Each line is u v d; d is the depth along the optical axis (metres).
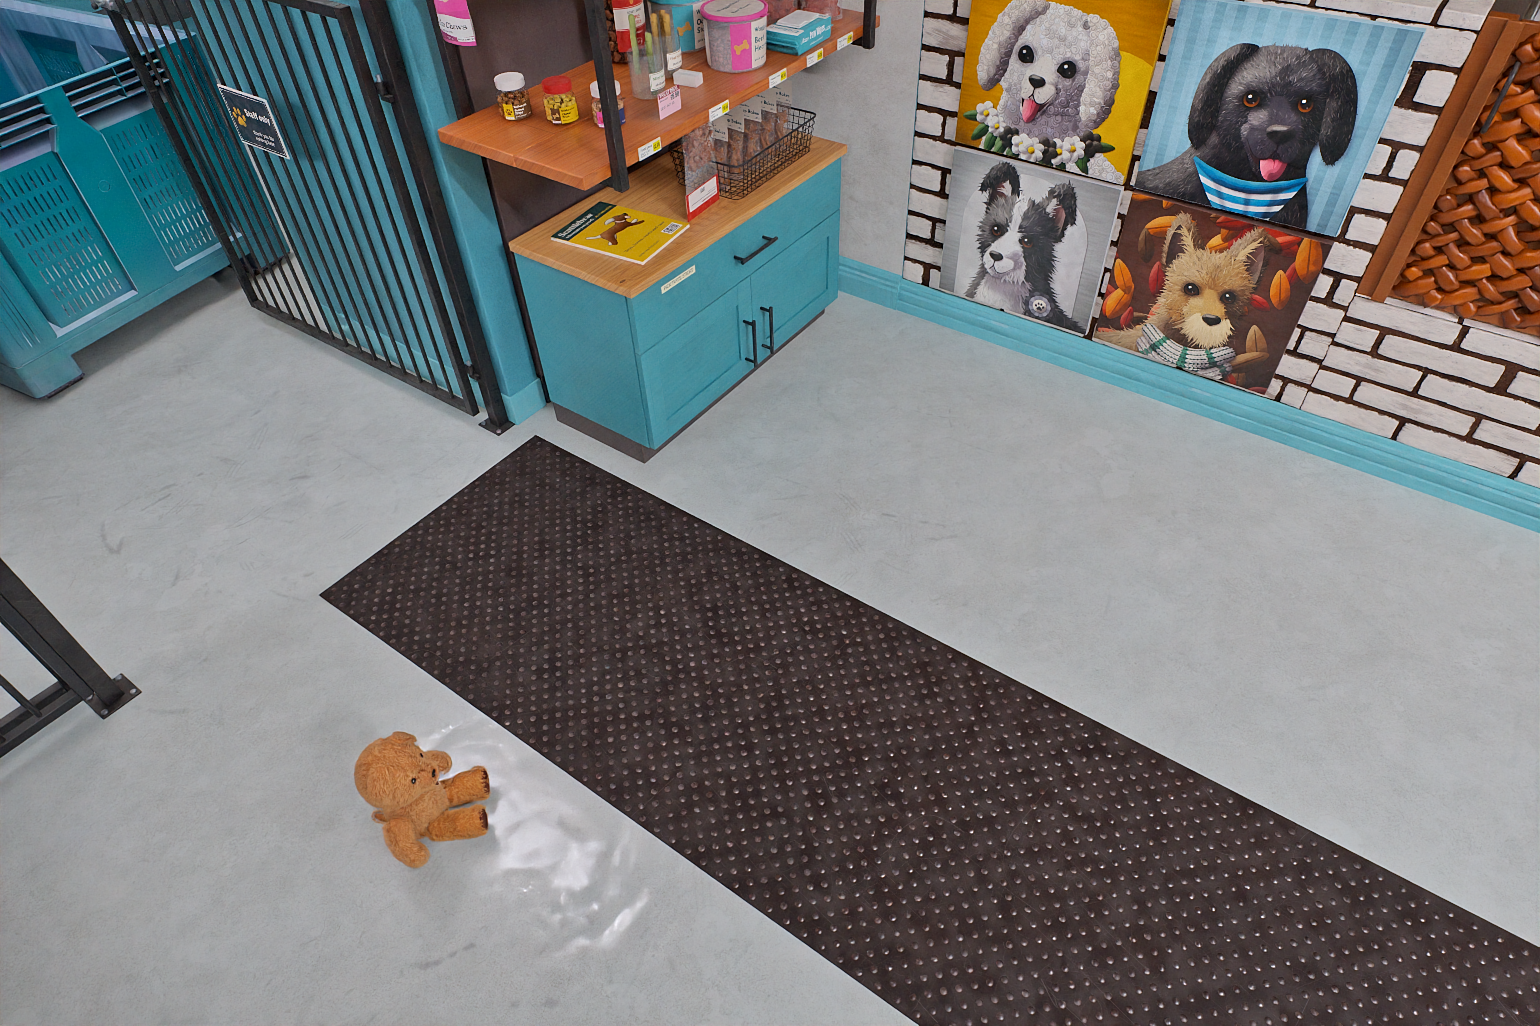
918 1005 1.594
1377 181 2.099
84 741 2.015
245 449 2.695
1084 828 1.810
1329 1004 1.577
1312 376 2.446
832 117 2.837
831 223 2.809
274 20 2.107
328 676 2.119
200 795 1.916
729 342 2.628
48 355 2.818
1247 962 1.628
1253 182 2.228
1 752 1.930
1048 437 2.635
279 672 2.131
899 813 1.843
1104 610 2.191
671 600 2.246
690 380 2.544
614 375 2.422
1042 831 1.807
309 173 2.582
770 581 2.280
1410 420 2.370
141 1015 1.620
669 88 2.172
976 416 2.709
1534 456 2.246
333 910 1.740
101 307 2.930
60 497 2.572
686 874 1.770
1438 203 2.054
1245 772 1.887
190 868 1.806
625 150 1.939
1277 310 2.374
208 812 1.889
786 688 2.058
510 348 2.594
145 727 2.036
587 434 2.690
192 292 3.320
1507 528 2.340
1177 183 2.333
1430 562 2.268
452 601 2.263
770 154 2.601
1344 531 2.348
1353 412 2.438
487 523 2.449
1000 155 2.597
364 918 1.728
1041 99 2.408
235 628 2.226
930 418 2.708
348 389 2.886
